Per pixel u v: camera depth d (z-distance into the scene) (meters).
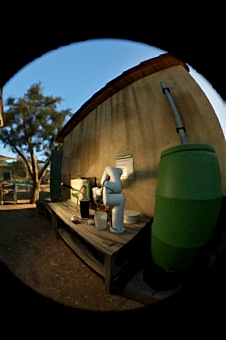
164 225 0.402
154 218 0.526
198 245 0.232
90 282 0.575
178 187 0.362
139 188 1.022
